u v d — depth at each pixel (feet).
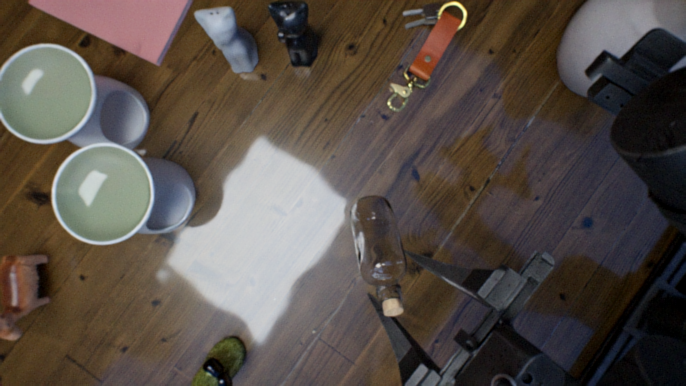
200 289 1.644
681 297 1.511
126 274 1.645
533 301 1.651
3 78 1.300
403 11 1.719
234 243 1.656
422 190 1.675
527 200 1.676
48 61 1.336
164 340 1.631
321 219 1.665
